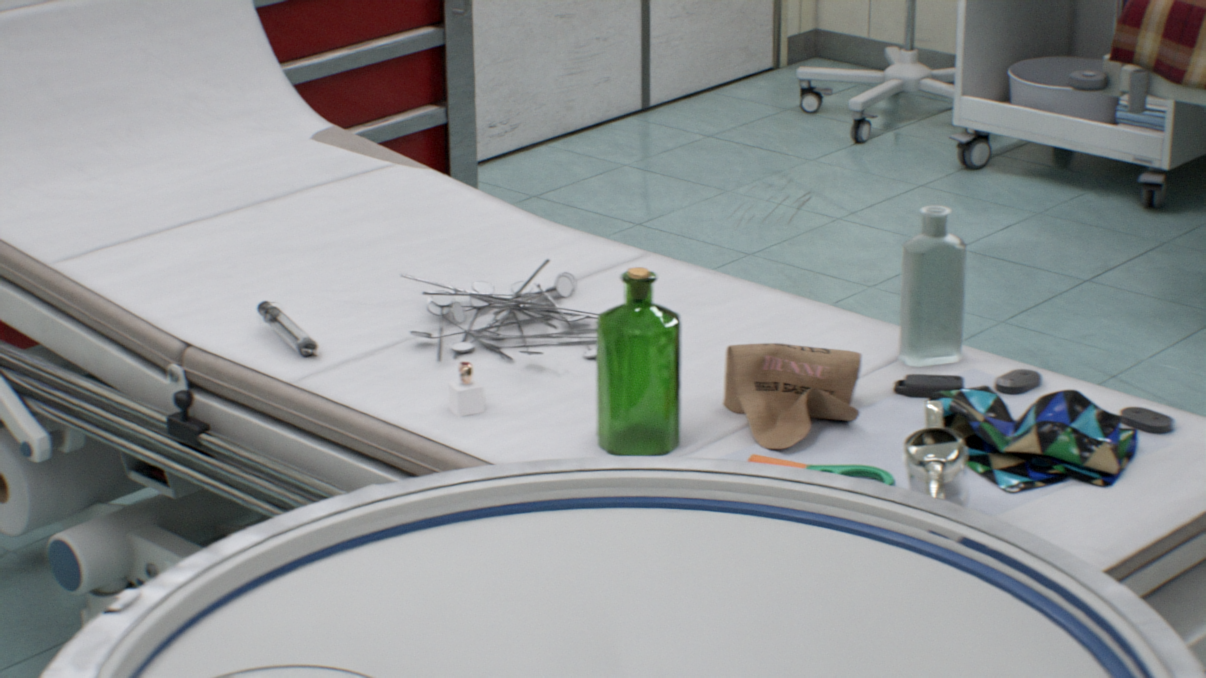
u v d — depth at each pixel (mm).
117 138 3384
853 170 5458
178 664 1370
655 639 1391
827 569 1471
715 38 6055
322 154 3450
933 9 6091
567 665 1364
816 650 1377
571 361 2821
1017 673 1352
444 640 1392
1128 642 1349
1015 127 5339
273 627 1409
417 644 1388
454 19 4529
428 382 2766
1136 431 2567
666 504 1551
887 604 1428
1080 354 4418
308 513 1504
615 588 1450
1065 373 4335
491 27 5451
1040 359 4398
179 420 2867
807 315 2953
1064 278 4791
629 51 5823
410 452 2630
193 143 3433
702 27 6007
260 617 1421
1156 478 2509
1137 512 2434
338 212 3269
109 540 3166
